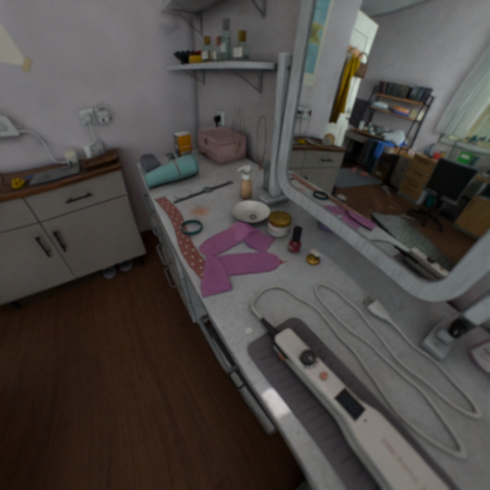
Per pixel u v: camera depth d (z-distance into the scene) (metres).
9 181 0.950
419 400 0.313
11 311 1.193
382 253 0.427
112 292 1.363
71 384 0.922
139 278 1.466
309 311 0.454
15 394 0.889
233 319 0.438
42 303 1.247
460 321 0.329
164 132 1.408
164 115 1.341
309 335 0.410
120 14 0.937
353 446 0.260
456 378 0.338
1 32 0.829
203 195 0.787
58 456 0.751
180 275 0.906
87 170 1.032
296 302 0.471
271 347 0.392
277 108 0.567
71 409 0.850
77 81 0.990
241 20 0.755
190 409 0.894
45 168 1.080
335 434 0.280
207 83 1.182
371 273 0.533
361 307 0.459
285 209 0.733
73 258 1.187
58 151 1.115
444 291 0.330
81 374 0.959
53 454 0.756
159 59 1.122
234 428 0.844
